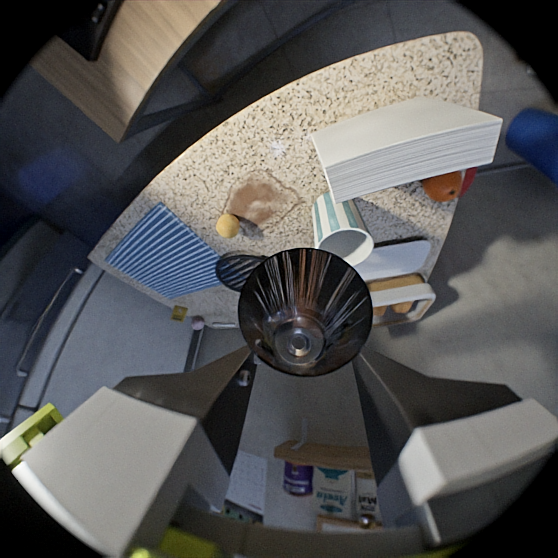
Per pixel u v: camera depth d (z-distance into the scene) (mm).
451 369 405
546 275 333
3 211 984
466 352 403
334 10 276
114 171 873
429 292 367
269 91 590
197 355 918
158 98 581
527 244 414
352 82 135
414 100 128
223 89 505
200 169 234
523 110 357
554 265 323
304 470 372
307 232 331
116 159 809
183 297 621
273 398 620
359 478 305
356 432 440
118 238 364
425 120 96
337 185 129
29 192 878
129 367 577
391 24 317
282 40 368
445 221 267
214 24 366
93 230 1321
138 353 629
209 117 680
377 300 415
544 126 285
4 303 775
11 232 1279
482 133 72
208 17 113
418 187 226
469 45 71
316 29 380
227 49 448
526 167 523
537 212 423
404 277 429
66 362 383
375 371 53
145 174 916
